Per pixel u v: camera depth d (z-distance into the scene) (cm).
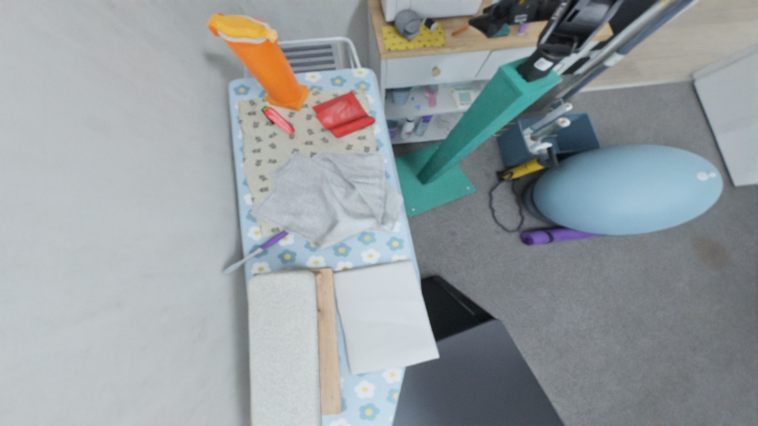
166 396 25.5
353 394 35.3
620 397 114.5
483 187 132.3
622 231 88.9
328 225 38.9
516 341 118.2
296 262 38.5
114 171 24.7
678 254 127.6
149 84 31.1
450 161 84.4
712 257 127.7
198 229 34.7
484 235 127.5
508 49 65.4
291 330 27.0
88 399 19.3
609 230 90.8
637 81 146.5
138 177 27.2
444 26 62.5
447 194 129.9
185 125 36.2
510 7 42.2
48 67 20.9
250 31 27.8
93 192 22.5
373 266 38.1
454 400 58.2
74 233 20.5
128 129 27.1
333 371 34.7
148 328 25.0
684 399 114.9
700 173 71.0
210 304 34.2
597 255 126.7
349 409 34.9
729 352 119.2
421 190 130.0
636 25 88.0
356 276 37.4
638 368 117.0
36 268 17.8
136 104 28.7
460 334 61.0
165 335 26.7
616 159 82.6
